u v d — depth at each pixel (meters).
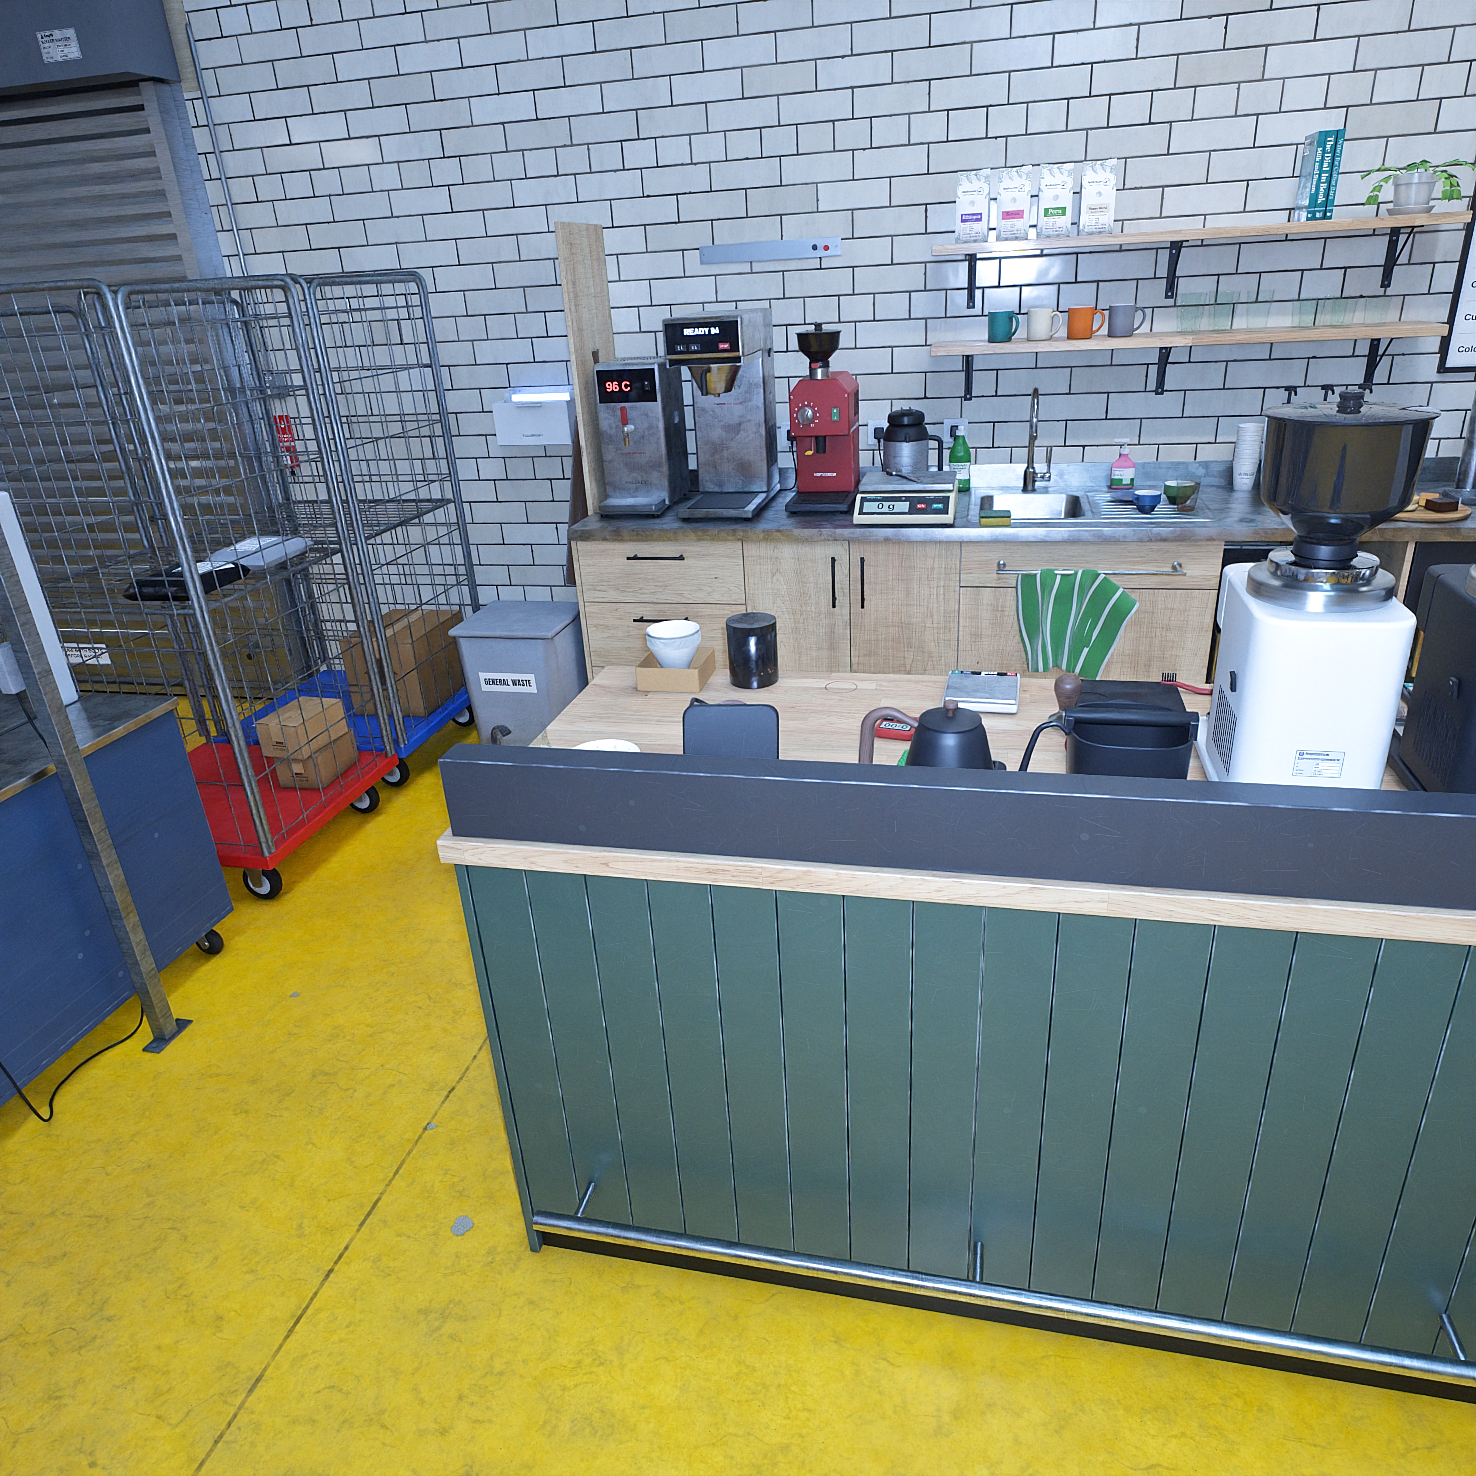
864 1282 1.633
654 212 3.600
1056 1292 1.686
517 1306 1.850
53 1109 2.375
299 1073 2.439
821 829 1.406
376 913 3.051
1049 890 1.347
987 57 3.196
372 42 3.584
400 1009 2.636
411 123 3.664
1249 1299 1.599
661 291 3.702
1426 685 1.457
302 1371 1.760
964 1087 1.557
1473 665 1.318
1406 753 1.516
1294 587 1.335
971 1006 1.494
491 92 3.562
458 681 4.135
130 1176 2.178
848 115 3.346
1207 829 1.279
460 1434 1.649
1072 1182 1.584
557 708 3.606
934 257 3.457
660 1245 1.710
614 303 3.757
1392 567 3.019
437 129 3.652
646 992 1.625
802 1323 1.789
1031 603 3.138
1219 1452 1.560
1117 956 1.405
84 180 4.002
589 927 1.597
